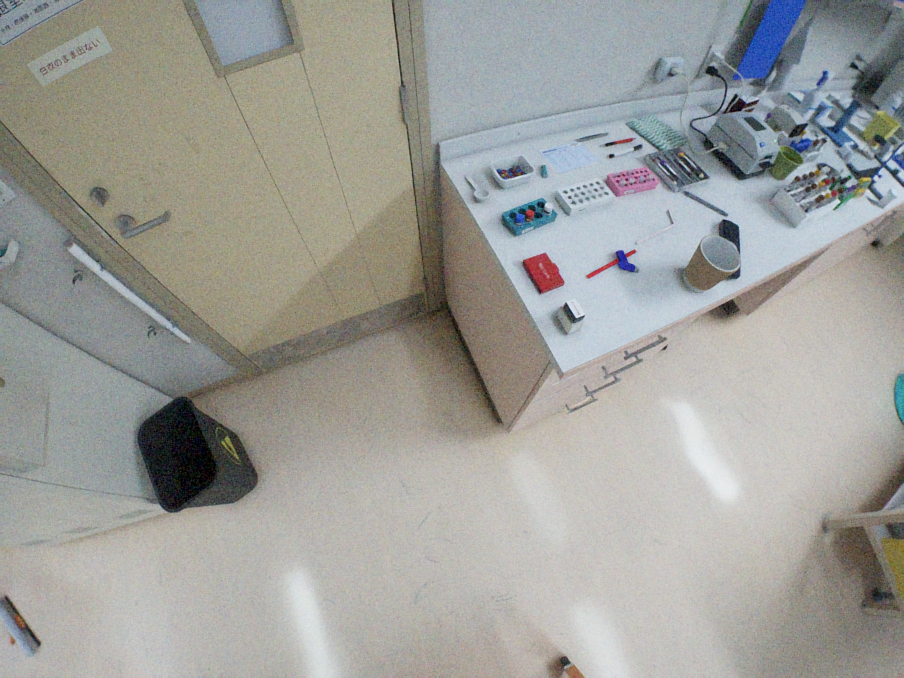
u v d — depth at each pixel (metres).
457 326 1.678
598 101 1.056
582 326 0.782
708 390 1.542
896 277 1.783
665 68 0.976
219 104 0.681
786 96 1.186
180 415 1.283
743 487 1.332
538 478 1.420
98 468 0.970
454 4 0.692
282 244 1.084
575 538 1.306
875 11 0.951
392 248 1.295
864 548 1.127
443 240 1.349
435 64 0.801
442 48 0.772
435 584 1.256
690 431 1.464
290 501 1.408
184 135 0.700
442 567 1.283
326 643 1.159
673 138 1.073
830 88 1.316
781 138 1.033
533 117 1.035
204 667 1.095
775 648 1.015
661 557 1.244
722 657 1.036
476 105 0.938
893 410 1.397
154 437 1.231
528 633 1.158
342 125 0.841
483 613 1.200
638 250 0.871
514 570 1.266
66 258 0.795
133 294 0.969
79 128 0.576
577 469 1.427
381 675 1.105
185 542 1.324
